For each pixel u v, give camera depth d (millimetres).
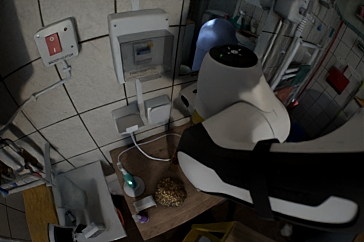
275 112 178
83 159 545
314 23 577
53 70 250
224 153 124
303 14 335
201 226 812
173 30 342
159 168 580
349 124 50
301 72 756
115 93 405
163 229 441
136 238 984
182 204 506
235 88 193
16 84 200
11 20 103
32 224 320
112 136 538
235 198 126
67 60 257
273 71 781
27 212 341
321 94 1305
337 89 1060
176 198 483
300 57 834
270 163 81
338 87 1038
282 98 913
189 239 925
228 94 205
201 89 233
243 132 166
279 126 177
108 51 301
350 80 894
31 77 221
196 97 288
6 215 235
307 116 1571
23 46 162
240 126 169
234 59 174
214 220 1159
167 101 493
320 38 771
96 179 548
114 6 228
